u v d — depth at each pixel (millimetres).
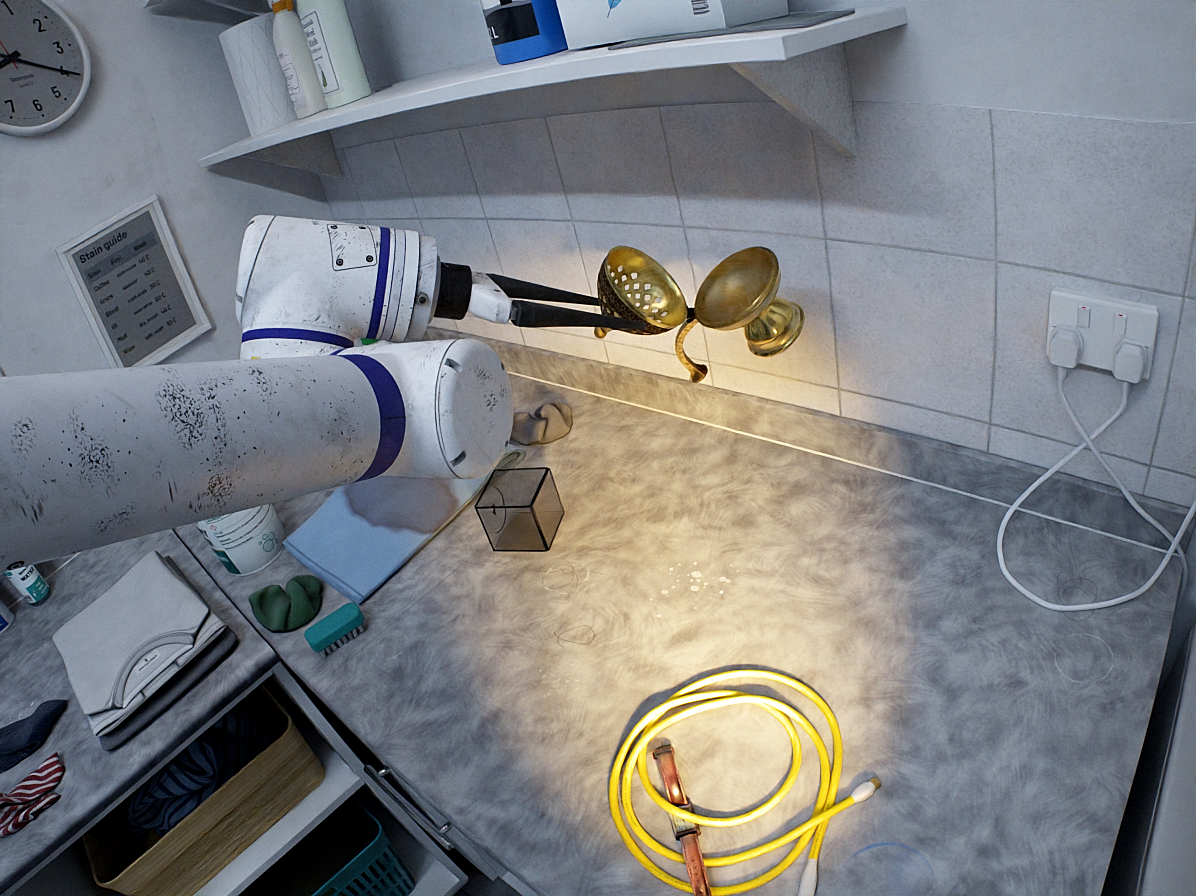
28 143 991
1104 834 461
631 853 576
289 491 401
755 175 804
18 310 1050
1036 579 700
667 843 578
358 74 957
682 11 531
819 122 629
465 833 634
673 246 951
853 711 642
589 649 786
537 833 611
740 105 760
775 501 912
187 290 1299
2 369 1050
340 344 582
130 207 1155
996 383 741
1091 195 554
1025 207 610
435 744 719
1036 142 565
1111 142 513
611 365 1171
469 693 768
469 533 1000
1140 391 617
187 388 326
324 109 1068
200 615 896
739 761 630
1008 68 543
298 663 857
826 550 822
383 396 458
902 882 490
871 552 801
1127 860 539
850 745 613
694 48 480
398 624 881
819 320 863
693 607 802
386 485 1089
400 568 971
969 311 718
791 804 580
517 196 1094
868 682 664
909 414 848
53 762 756
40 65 955
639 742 656
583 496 1011
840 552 814
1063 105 528
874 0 589
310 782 1067
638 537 917
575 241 1068
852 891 497
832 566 800
